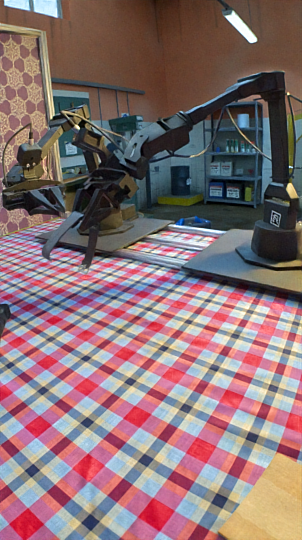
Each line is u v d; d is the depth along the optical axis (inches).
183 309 22.30
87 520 8.85
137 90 183.46
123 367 16.99
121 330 20.57
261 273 24.28
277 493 8.47
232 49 168.19
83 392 15.36
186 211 192.51
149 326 20.69
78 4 131.33
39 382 16.30
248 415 12.55
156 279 27.68
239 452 10.80
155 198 227.20
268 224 26.95
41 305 25.01
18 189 23.68
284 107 21.45
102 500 9.62
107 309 23.44
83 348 19.04
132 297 24.89
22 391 15.67
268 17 142.69
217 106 20.57
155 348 18.34
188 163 226.61
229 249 30.34
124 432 12.69
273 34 146.39
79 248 38.40
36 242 43.02
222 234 36.80
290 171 165.31
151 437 12.27
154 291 25.50
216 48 174.71
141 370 16.59
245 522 7.80
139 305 23.55
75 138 18.91
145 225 42.11
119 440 12.30
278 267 24.25
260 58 159.38
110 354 18.23
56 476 10.72
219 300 22.92
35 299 26.14
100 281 28.44
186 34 182.97
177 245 35.20
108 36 154.15
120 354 18.14
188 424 12.68
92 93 155.66
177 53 194.15
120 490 9.97
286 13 134.18
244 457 10.53
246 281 23.52
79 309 23.84
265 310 20.73
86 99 152.24
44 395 15.31
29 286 28.85
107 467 11.03
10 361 18.24
